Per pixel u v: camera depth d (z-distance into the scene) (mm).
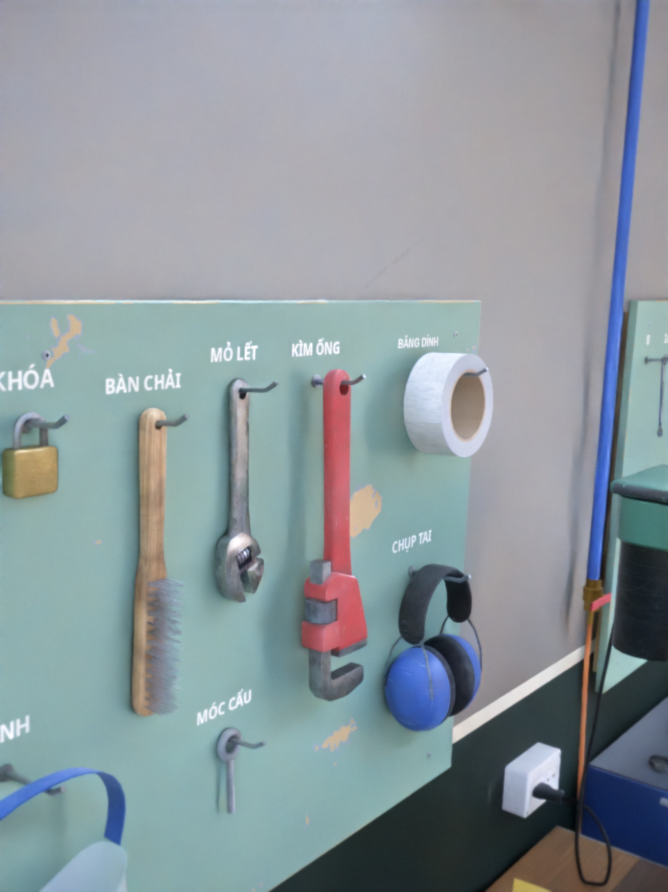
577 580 1771
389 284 1206
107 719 891
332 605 1044
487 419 1211
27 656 814
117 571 877
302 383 1041
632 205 1741
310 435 1063
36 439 792
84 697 867
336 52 1073
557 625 1729
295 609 1083
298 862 1150
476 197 1335
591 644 1860
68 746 860
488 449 1453
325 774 1169
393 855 1395
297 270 1071
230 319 945
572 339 1624
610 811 1838
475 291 1365
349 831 1226
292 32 1016
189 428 922
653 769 1844
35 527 803
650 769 1843
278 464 1028
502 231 1401
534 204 1463
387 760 1274
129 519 880
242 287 1008
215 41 936
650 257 1836
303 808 1144
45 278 825
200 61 925
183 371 907
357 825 1239
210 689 993
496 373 1442
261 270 1027
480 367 1187
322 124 1071
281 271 1051
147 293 912
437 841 1491
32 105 794
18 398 774
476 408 1209
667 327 1842
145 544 880
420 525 1260
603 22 1559
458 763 1510
